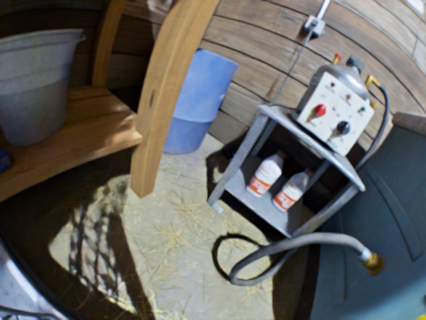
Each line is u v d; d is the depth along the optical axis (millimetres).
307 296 390
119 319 222
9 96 110
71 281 230
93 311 203
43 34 102
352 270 246
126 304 264
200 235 533
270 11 626
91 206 429
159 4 525
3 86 88
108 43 451
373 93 505
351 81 317
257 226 664
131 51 629
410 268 84
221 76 620
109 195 493
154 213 527
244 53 819
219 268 456
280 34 666
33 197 312
